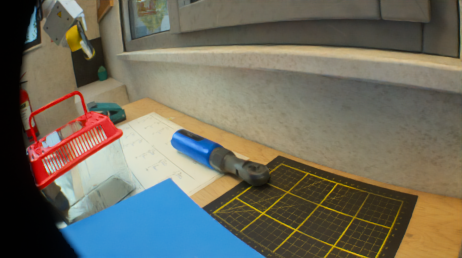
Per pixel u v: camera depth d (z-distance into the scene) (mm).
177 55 493
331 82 311
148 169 367
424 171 250
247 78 416
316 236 220
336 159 343
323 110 333
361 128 300
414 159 257
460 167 211
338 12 266
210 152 352
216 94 495
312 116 349
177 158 404
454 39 197
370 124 290
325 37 312
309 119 354
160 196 194
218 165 337
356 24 277
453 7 186
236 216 262
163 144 457
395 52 245
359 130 303
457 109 204
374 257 174
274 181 326
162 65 648
